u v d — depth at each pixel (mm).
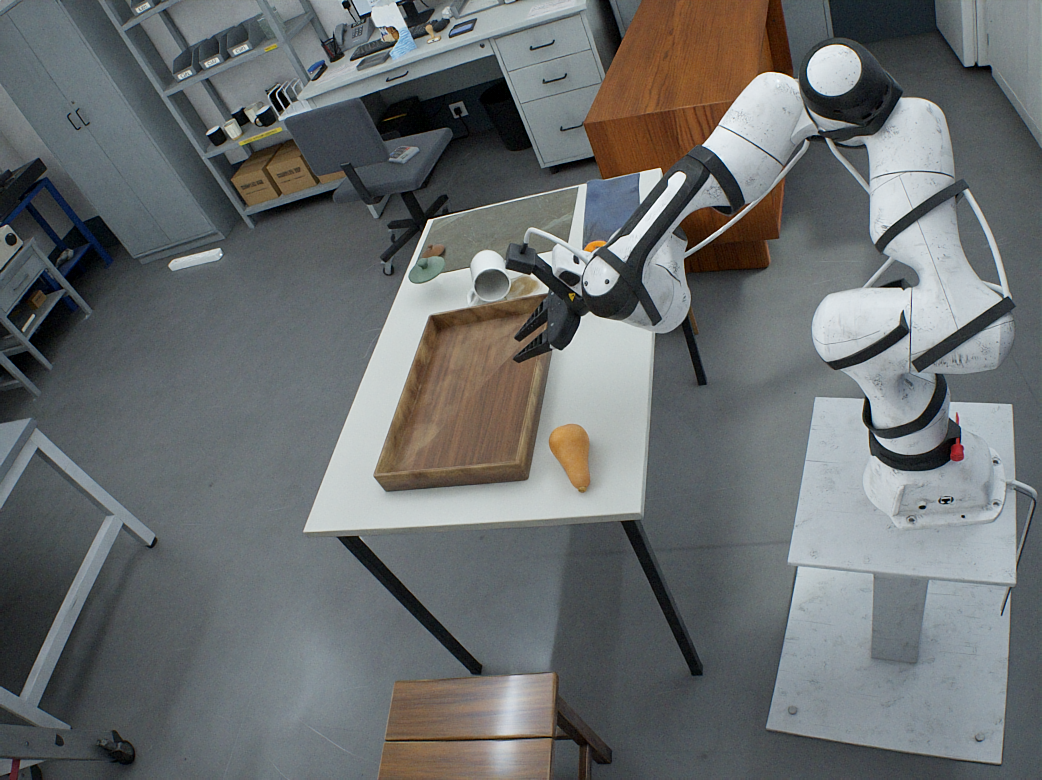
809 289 2396
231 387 3248
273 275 3838
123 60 3729
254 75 4048
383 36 3104
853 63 845
